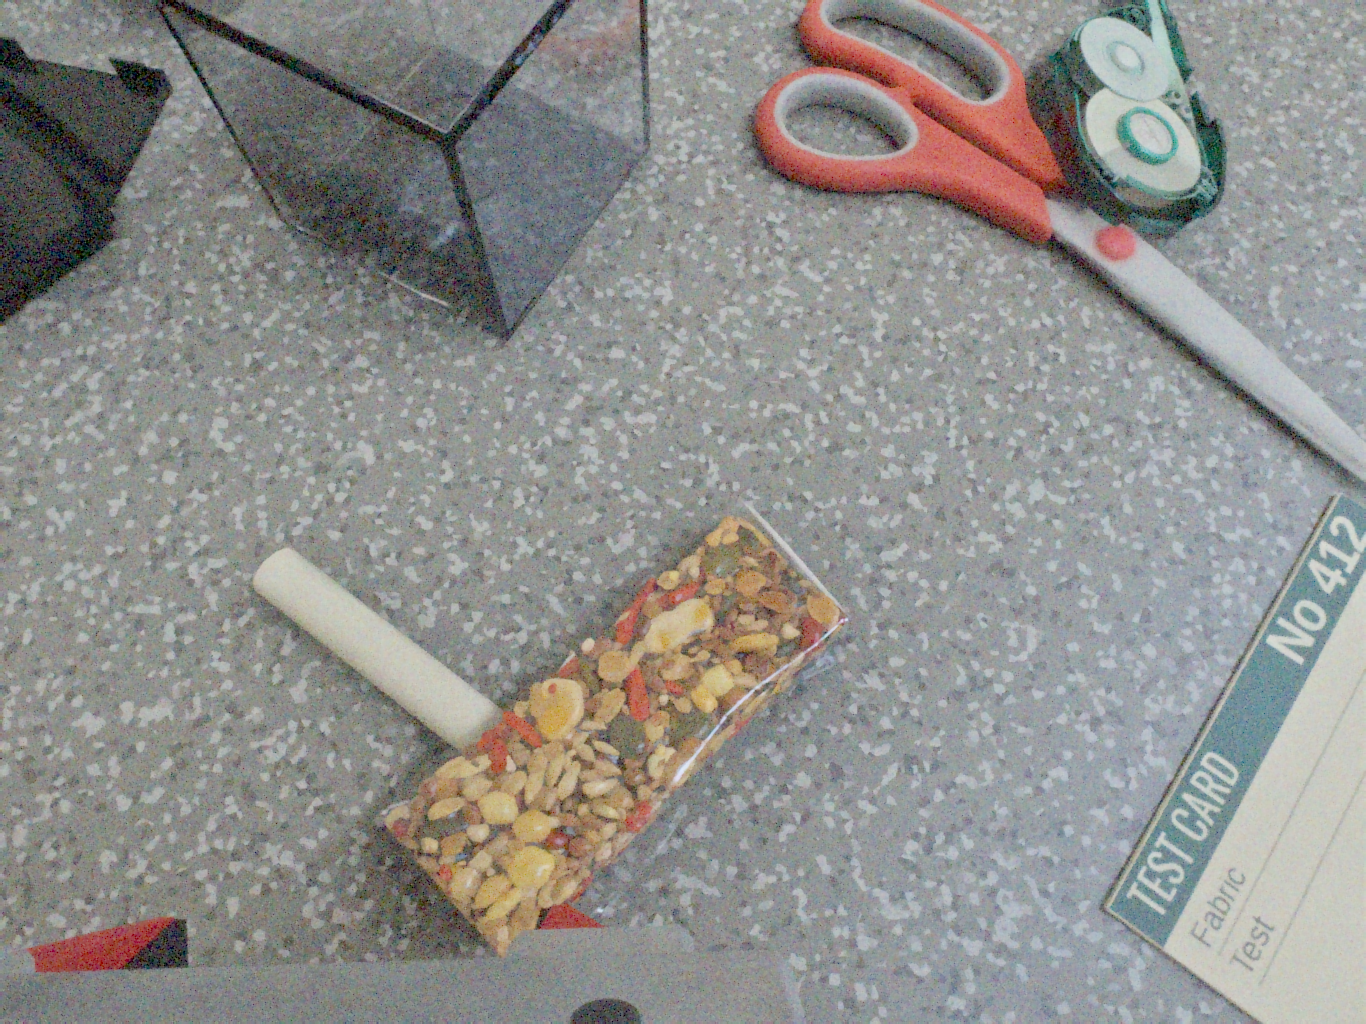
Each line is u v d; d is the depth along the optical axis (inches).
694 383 10.43
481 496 9.94
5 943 8.44
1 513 9.82
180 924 5.74
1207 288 10.92
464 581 9.63
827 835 8.83
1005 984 8.42
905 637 9.48
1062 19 12.29
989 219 11.12
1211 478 10.11
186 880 8.64
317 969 3.77
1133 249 10.64
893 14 11.95
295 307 10.69
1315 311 10.83
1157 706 9.28
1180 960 8.43
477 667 9.33
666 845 8.79
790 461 10.12
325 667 9.31
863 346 10.61
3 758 8.99
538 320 10.67
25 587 9.55
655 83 11.85
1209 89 11.92
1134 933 8.58
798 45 12.09
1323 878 8.67
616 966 3.73
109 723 9.11
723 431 10.23
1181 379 10.51
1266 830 8.81
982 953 8.51
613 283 10.85
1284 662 9.35
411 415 10.25
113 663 9.30
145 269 10.84
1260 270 11.01
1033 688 9.32
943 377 10.49
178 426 10.18
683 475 10.05
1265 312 10.82
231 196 11.20
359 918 8.55
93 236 10.50
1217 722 9.15
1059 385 10.47
